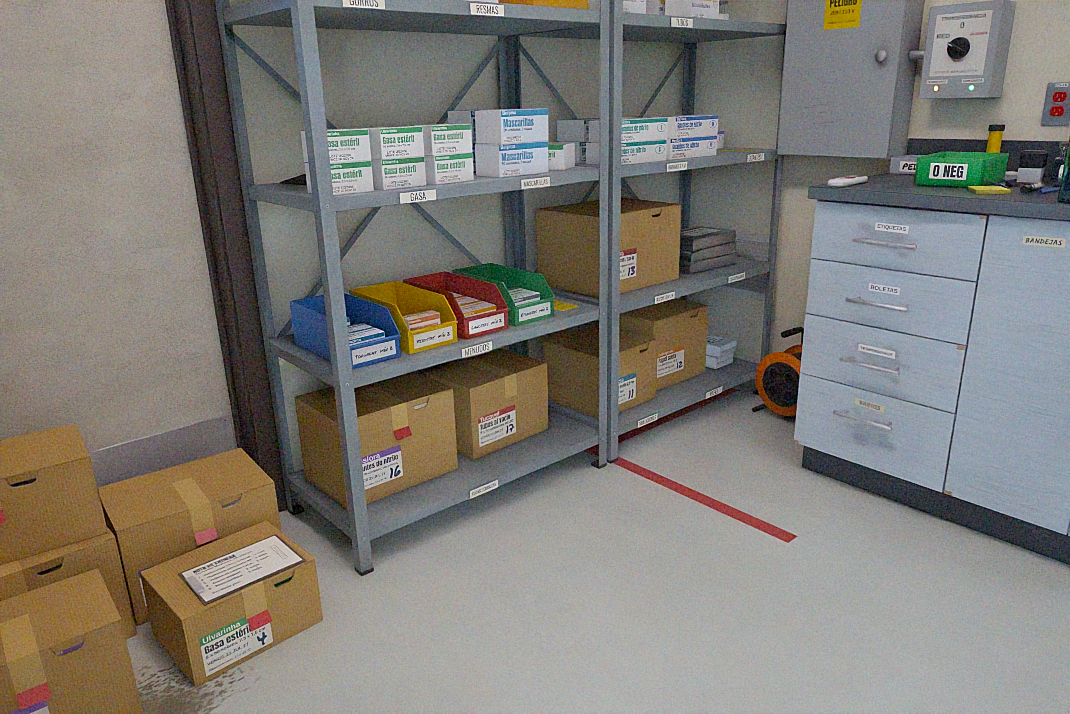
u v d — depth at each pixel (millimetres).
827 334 2214
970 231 1862
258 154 2006
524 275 2315
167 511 1784
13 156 1750
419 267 2413
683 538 2084
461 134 1903
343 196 1692
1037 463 1865
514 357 2491
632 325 2792
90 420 1982
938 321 1968
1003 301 1842
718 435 2708
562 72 2615
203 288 2095
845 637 1691
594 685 1571
